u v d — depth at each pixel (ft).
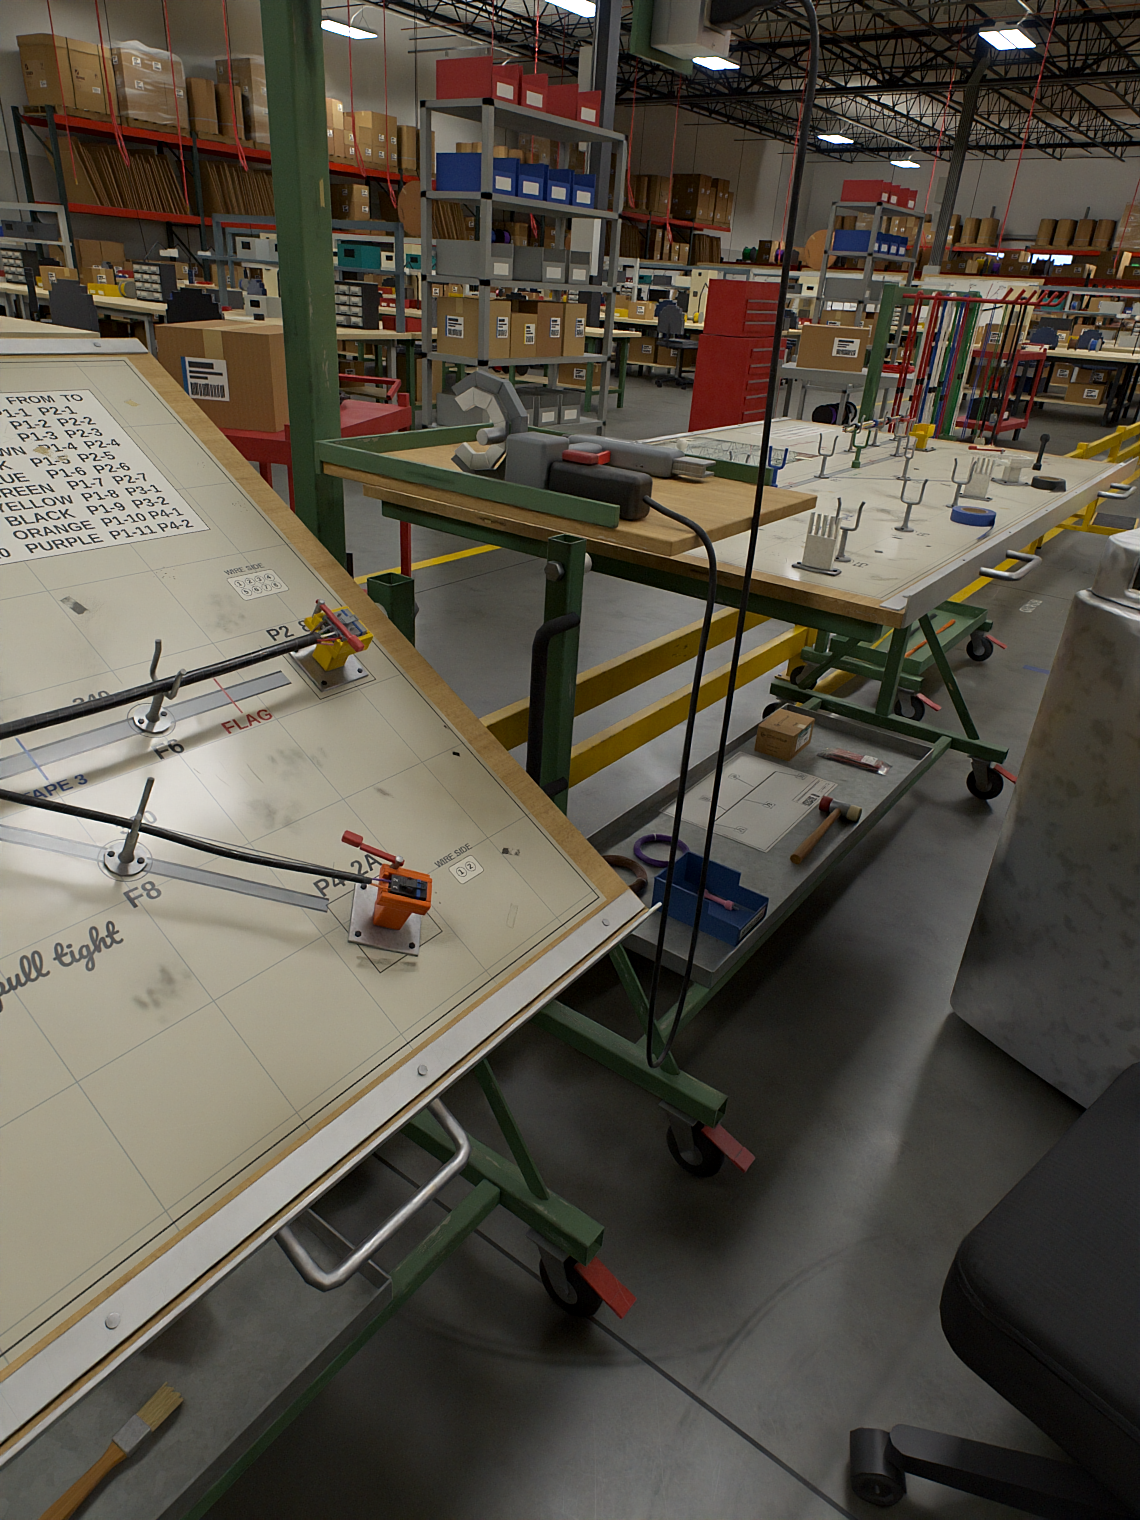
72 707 2.377
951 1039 6.180
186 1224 1.961
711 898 6.377
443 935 2.689
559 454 3.112
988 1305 3.018
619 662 8.105
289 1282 3.869
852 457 7.071
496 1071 5.681
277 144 3.773
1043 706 5.321
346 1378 4.089
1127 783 4.963
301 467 4.302
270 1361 3.594
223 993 2.292
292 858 2.615
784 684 10.060
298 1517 3.642
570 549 4.219
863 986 6.594
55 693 2.592
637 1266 4.624
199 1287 1.906
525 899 2.910
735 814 7.500
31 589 2.770
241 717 2.836
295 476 4.345
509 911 2.853
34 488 3.020
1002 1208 3.273
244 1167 2.077
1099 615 4.928
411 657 3.355
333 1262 3.955
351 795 2.846
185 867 2.450
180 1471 3.265
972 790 9.194
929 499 5.762
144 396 3.561
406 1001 2.506
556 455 3.101
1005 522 5.283
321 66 3.704
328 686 3.061
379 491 5.100
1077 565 17.838
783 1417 4.062
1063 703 5.181
